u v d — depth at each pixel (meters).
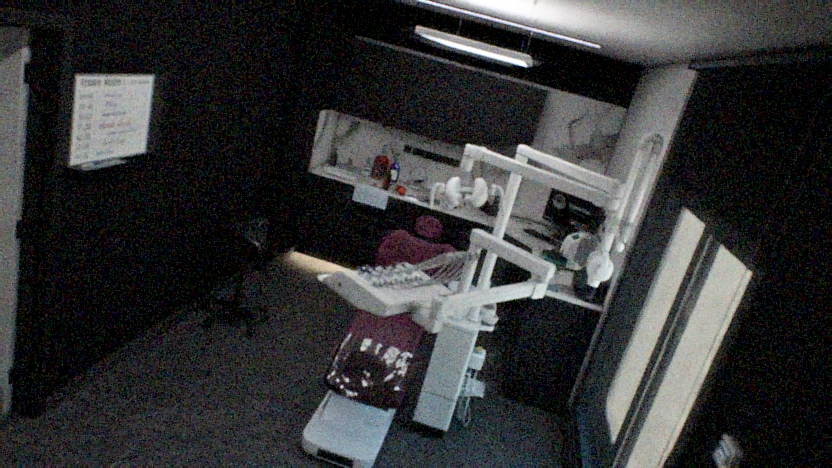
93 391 3.525
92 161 3.036
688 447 2.244
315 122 5.809
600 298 4.518
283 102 5.199
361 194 5.961
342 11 5.624
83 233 3.151
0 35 2.609
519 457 3.972
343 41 5.886
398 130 6.364
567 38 4.674
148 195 3.628
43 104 2.698
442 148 6.326
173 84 3.540
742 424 1.904
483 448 3.965
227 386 3.894
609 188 2.883
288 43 4.939
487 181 6.326
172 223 3.997
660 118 4.368
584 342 4.419
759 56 2.570
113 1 2.865
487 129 5.843
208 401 3.704
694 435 2.224
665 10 2.250
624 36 3.543
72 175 2.944
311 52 5.179
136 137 3.334
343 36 5.859
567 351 4.462
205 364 4.060
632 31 3.189
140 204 3.575
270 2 4.419
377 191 5.927
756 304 2.054
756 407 1.852
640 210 4.124
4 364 3.078
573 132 6.037
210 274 4.798
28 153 2.792
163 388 3.712
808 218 1.885
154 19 3.197
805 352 1.682
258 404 3.801
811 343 1.667
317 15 5.064
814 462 1.501
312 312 5.171
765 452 1.729
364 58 5.889
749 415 1.879
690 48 3.251
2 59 2.637
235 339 4.452
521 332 4.491
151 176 3.600
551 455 4.085
